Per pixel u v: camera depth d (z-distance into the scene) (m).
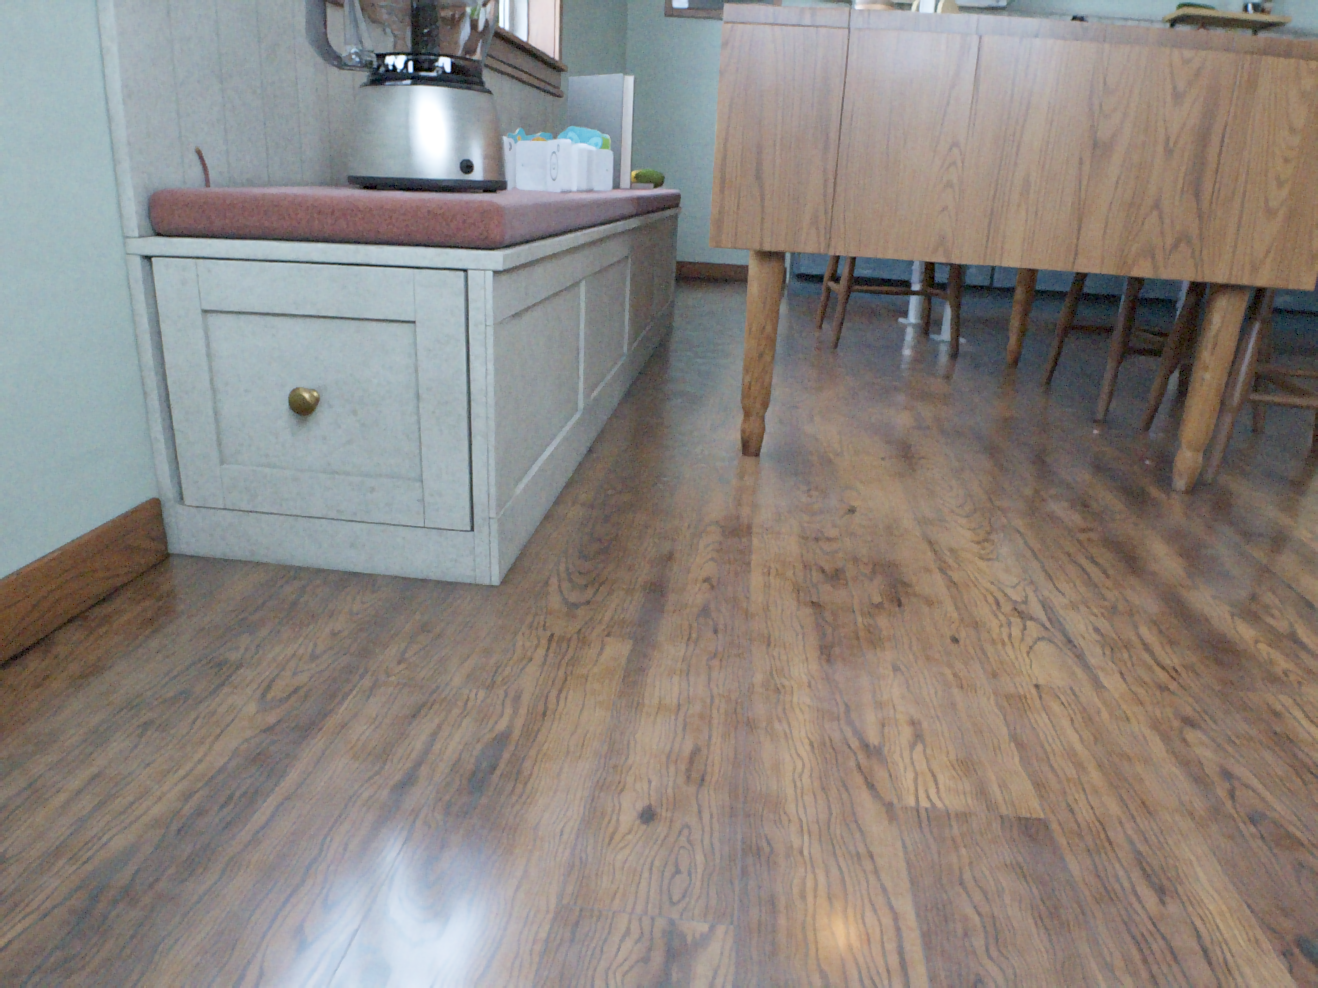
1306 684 0.925
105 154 0.940
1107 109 1.317
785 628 1.005
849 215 1.415
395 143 1.103
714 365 2.422
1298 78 1.268
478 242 0.951
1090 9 3.993
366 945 0.561
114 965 0.530
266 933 0.565
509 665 0.901
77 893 0.583
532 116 2.611
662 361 2.442
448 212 0.942
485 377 0.986
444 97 1.106
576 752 0.770
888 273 3.950
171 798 0.682
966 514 1.389
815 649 0.962
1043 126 1.336
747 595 1.081
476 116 1.136
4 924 0.552
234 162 1.150
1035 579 1.163
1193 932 0.596
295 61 1.273
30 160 0.838
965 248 1.410
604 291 1.713
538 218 1.090
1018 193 1.373
